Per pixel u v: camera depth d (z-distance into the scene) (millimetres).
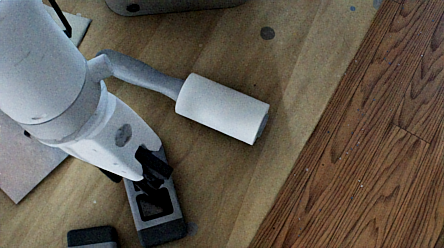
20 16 345
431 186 1537
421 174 1547
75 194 663
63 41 397
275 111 694
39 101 394
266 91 702
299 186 1537
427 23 1685
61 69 394
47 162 668
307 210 1517
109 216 655
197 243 647
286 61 714
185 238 648
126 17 731
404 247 1488
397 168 1552
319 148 1568
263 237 1496
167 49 718
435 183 1540
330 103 1607
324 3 738
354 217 1512
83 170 671
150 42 720
